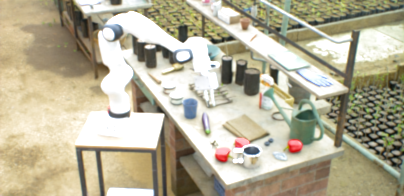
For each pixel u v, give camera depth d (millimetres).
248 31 3478
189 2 4014
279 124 3192
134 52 4099
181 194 3809
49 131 4600
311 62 5870
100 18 6551
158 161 4207
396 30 6734
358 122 4497
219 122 3210
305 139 2972
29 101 5077
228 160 2857
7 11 7330
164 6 6984
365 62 5875
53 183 3963
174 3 7115
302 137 2966
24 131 4601
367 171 4107
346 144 4438
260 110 3342
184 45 2648
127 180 3987
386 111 5032
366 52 6123
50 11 7354
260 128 3095
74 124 4706
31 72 5648
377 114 4988
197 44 2624
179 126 3185
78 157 2993
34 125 4688
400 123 4825
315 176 3018
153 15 6686
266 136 3072
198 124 3188
